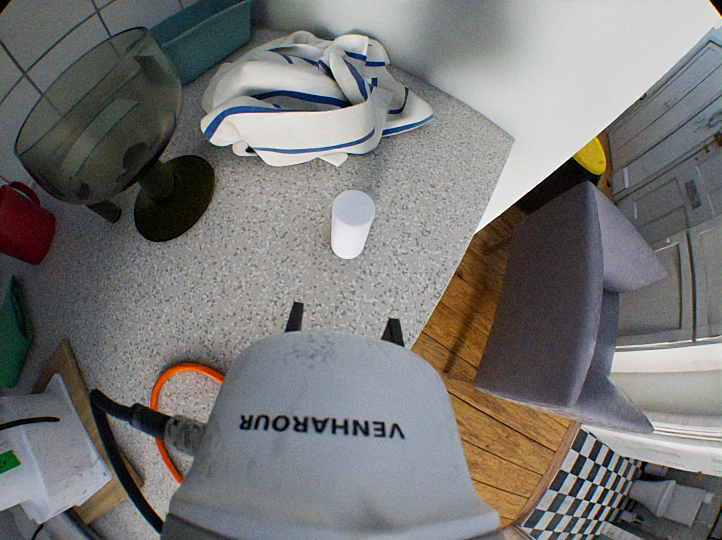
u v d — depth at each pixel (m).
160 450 0.146
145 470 0.141
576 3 0.087
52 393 0.121
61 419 0.105
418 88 0.282
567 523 0.879
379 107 0.242
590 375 0.454
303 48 0.216
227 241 0.204
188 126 0.230
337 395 0.051
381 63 0.272
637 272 0.584
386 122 0.241
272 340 0.067
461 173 0.250
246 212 0.212
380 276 0.212
